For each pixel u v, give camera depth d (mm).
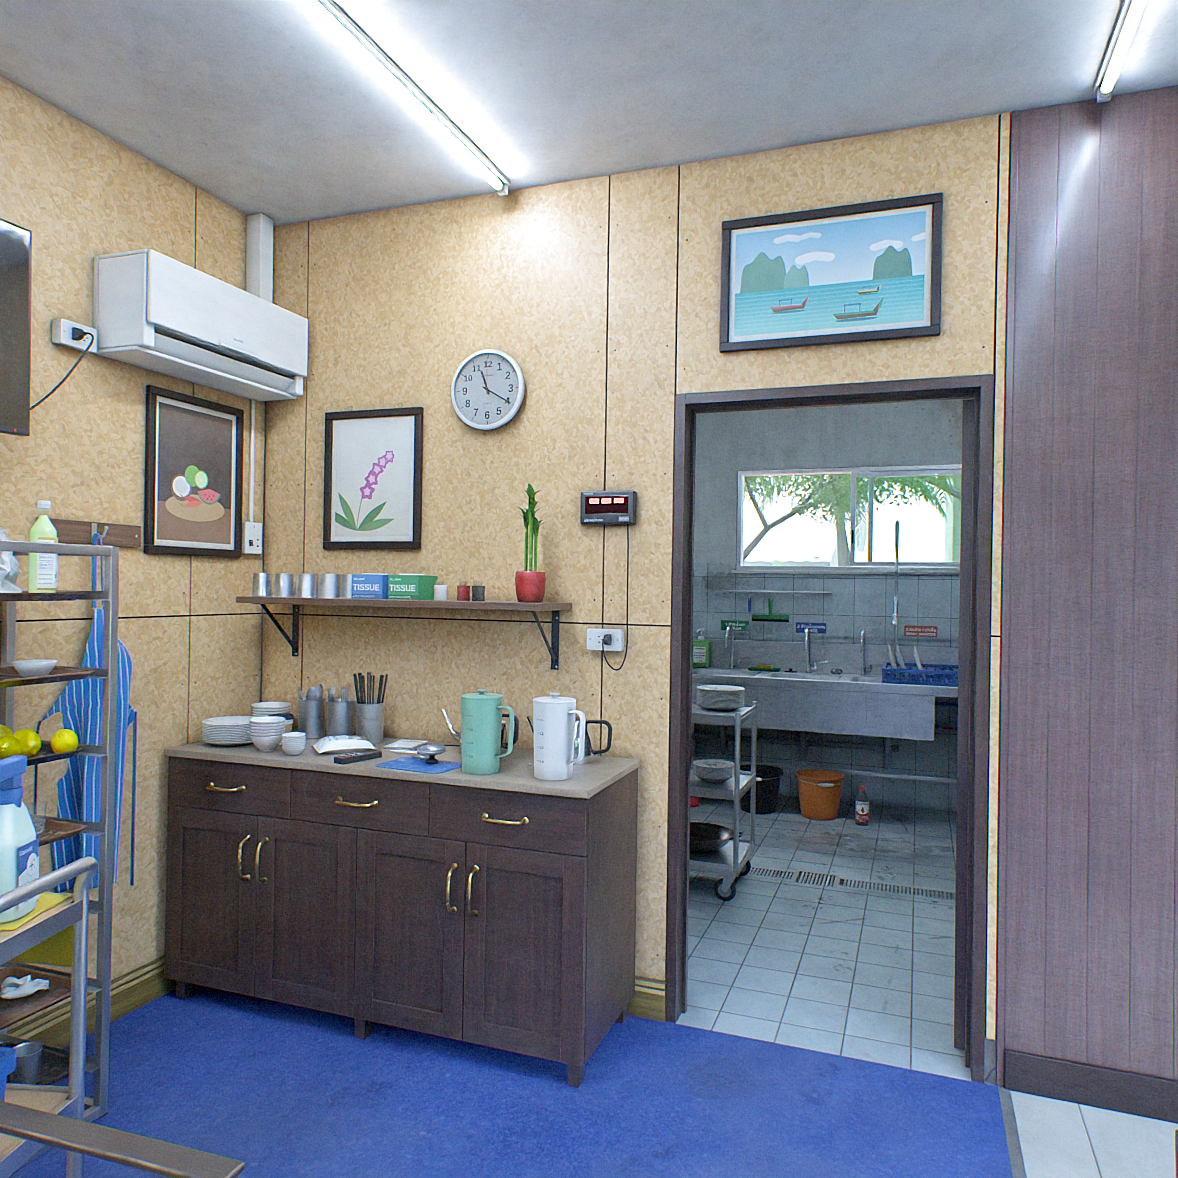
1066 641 2534
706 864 4068
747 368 2853
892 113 2609
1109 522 2499
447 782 2632
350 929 2760
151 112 2675
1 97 2503
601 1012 2637
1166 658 2451
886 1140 2321
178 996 3036
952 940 3659
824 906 4022
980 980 2602
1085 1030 2513
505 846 2589
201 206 3189
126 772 2921
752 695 5544
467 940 2619
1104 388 2506
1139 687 2472
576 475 3054
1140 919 2468
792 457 6165
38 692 2627
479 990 2604
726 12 2166
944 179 2654
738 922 3810
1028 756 2566
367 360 3349
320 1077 2569
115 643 2381
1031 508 2568
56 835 2271
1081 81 2439
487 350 3128
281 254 3489
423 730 3255
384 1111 2409
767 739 6088
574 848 2505
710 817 5547
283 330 3258
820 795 5493
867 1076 2622
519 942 2570
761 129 2708
